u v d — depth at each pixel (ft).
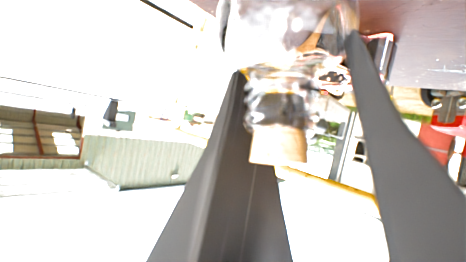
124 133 22.514
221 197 0.190
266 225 0.246
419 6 0.749
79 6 3.407
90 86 4.022
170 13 4.416
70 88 3.854
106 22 3.735
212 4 1.086
